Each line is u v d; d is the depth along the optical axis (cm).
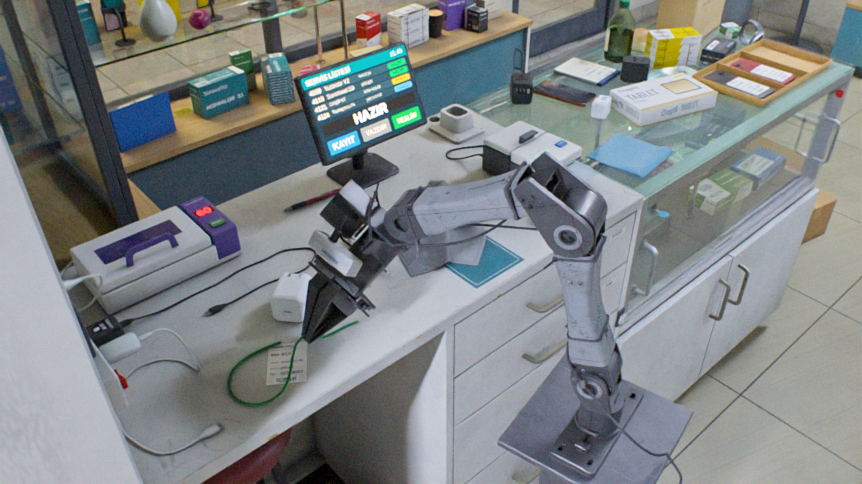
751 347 247.3
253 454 134.1
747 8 468.3
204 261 129.8
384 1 522.8
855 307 262.6
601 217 96.2
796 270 279.5
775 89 188.1
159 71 430.5
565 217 93.0
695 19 206.9
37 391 70.9
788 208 215.0
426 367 133.7
